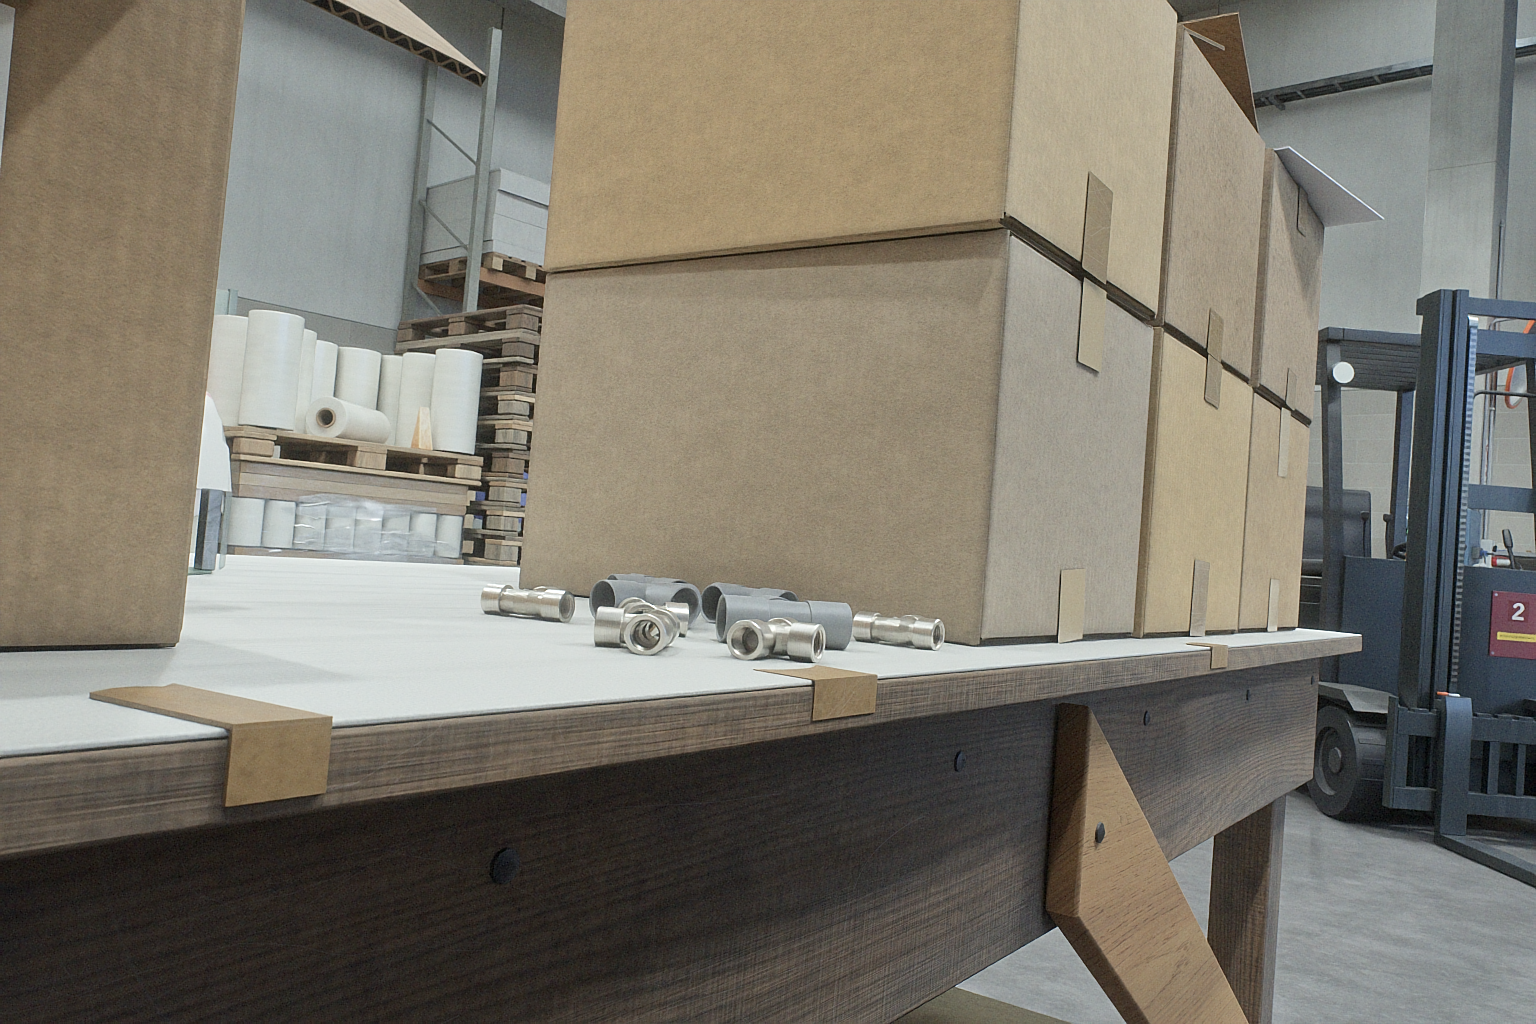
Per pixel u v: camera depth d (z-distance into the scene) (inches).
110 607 14.62
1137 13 34.62
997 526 28.30
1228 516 45.07
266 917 12.21
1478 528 286.12
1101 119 32.62
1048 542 31.07
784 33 32.25
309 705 11.74
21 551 13.76
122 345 14.60
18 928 10.26
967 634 28.02
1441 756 172.43
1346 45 388.99
